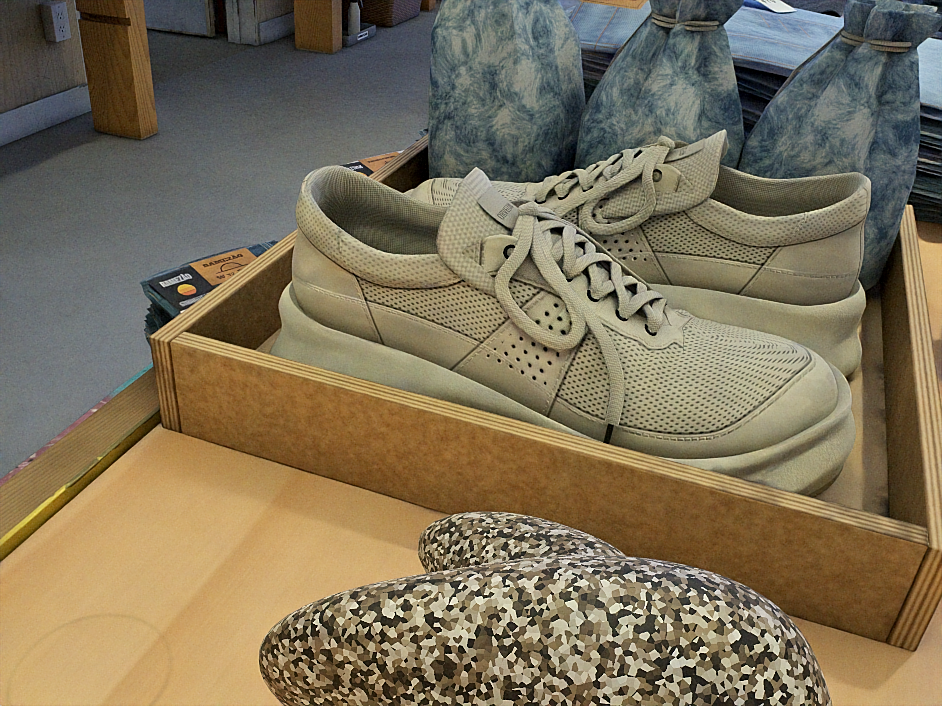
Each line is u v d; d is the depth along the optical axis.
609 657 0.221
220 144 2.956
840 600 0.367
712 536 0.375
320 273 0.434
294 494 0.427
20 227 2.344
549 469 0.388
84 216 2.424
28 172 2.664
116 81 2.868
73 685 0.330
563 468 0.385
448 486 0.413
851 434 0.407
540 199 0.533
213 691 0.332
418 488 0.420
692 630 0.220
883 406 0.502
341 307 0.436
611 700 0.220
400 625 0.239
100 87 2.901
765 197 0.533
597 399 0.397
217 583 0.377
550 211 0.430
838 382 0.422
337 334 0.440
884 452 0.465
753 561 0.373
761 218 0.479
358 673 0.244
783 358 0.406
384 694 0.243
